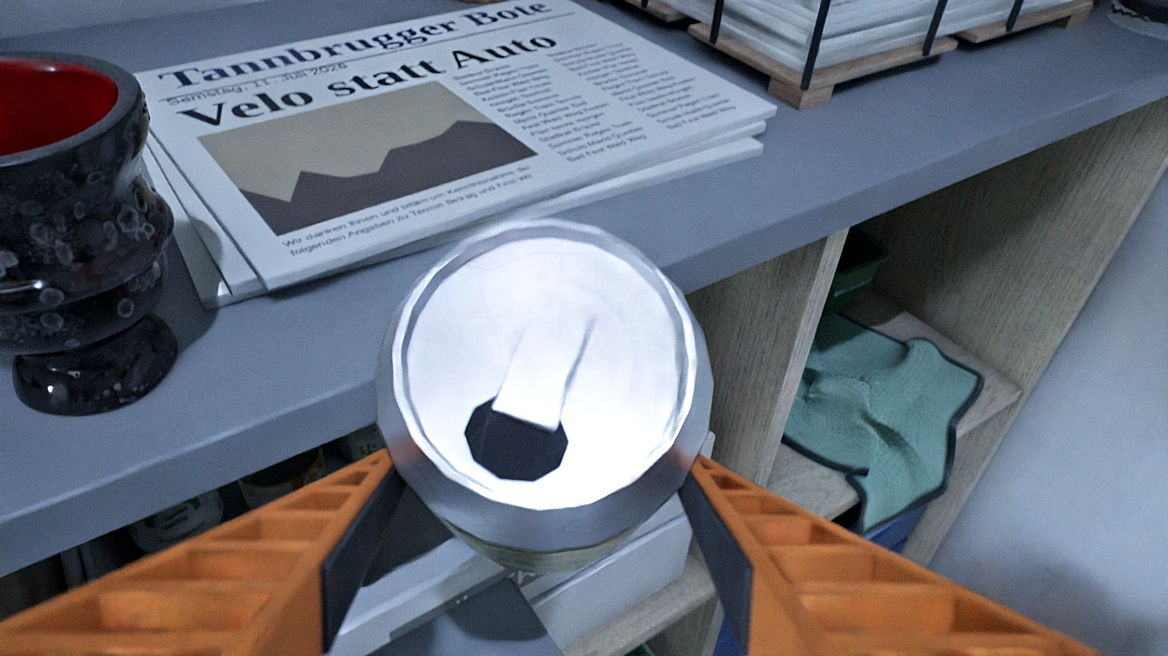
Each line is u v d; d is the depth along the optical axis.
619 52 0.533
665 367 0.146
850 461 0.851
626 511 0.142
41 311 0.252
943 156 0.484
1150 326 0.860
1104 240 0.829
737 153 0.461
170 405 0.299
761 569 0.103
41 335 0.258
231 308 0.343
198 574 0.106
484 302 0.148
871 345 1.009
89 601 0.091
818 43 0.489
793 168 0.463
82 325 0.262
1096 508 0.985
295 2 0.619
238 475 0.305
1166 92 0.629
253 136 0.420
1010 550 1.116
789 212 0.426
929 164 0.478
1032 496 1.055
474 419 0.140
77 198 0.235
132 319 0.277
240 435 0.294
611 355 0.146
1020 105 0.546
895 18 0.548
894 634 0.087
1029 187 0.875
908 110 0.531
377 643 0.509
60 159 0.224
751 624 0.106
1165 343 0.853
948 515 1.134
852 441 0.868
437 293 0.148
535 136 0.437
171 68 0.476
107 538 0.692
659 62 0.524
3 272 0.238
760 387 0.587
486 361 0.144
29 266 0.241
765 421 0.596
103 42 0.543
